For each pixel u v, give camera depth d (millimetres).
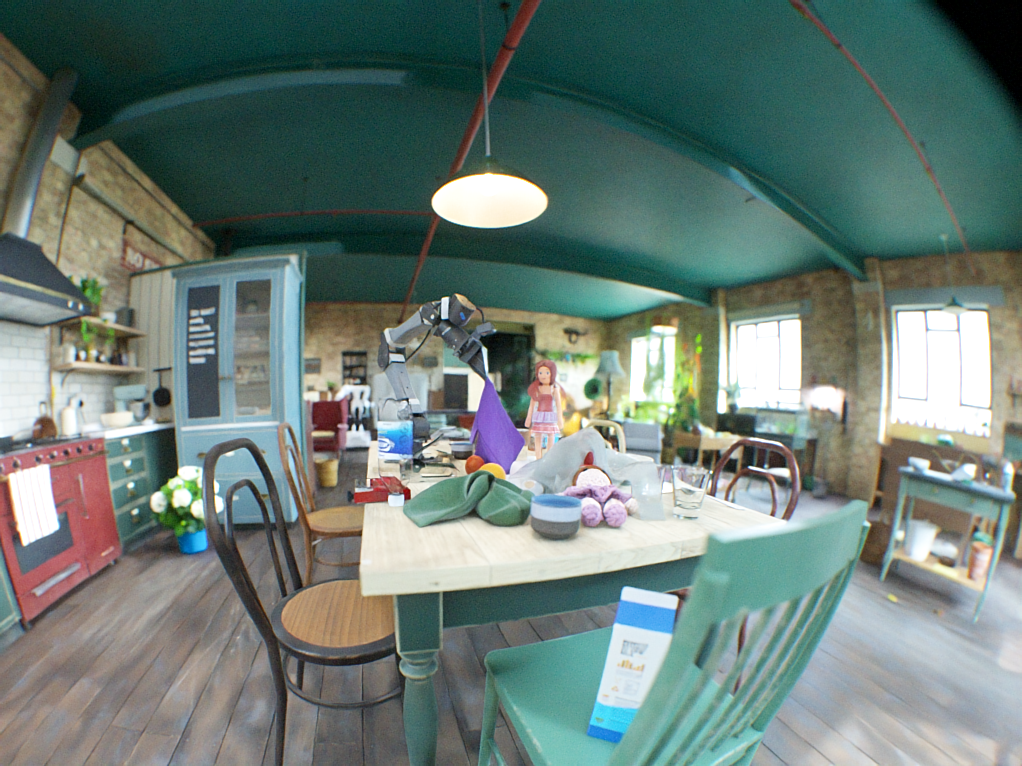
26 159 870
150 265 2902
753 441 1061
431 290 7871
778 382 5119
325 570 2200
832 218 2351
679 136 2092
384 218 4356
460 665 1373
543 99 1885
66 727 734
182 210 3260
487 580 507
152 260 2918
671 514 708
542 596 622
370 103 2126
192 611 1616
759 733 438
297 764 870
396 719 1088
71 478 1570
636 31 1147
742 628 987
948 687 545
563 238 4842
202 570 2082
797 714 839
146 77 1194
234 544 735
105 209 1964
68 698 857
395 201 3904
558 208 3944
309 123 2283
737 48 963
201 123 1927
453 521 685
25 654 972
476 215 1334
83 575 1616
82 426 2195
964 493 909
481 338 13705
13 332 1341
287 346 2709
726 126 1786
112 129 1331
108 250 2175
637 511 735
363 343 9063
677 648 267
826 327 3876
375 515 719
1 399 1324
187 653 1294
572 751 493
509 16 1226
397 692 831
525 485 815
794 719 824
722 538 243
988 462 1392
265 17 1057
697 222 3603
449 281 7226
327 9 1106
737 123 1696
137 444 2335
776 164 1982
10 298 1041
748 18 681
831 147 1390
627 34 1196
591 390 9995
